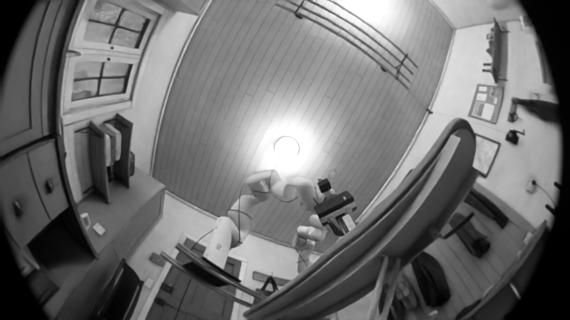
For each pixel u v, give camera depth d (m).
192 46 1.768
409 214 0.285
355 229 0.348
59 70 0.211
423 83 1.828
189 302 1.208
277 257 2.460
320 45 1.771
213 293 1.464
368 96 1.958
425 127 1.950
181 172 2.372
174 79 1.911
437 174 0.254
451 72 1.538
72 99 0.594
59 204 0.331
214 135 2.171
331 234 2.741
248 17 1.656
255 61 1.857
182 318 0.989
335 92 1.963
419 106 1.953
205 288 1.463
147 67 1.327
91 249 0.574
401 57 1.736
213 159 2.286
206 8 1.559
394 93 1.921
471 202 0.857
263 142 2.194
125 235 1.108
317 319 0.498
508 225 0.375
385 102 1.971
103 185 1.049
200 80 1.928
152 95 1.666
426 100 1.911
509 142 0.567
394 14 1.512
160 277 1.267
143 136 1.836
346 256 0.354
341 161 2.265
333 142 2.178
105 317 0.368
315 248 2.872
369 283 0.423
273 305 0.471
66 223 0.534
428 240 0.313
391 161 2.256
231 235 0.713
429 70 1.746
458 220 0.905
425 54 1.667
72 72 0.495
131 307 0.706
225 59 1.844
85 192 0.932
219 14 1.628
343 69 1.860
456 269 0.711
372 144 2.174
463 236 0.761
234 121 2.107
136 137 1.684
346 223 0.423
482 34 0.788
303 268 0.975
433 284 0.788
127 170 1.375
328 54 1.805
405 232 0.333
